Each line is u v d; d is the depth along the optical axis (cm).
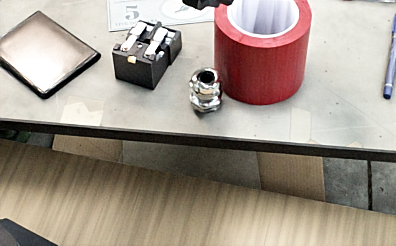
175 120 87.2
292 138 85.3
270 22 90.3
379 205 165.2
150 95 89.6
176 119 87.2
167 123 86.9
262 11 89.1
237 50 82.2
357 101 88.6
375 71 91.7
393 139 85.0
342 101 88.7
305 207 96.4
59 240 93.7
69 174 100.2
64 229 94.7
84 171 100.4
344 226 94.5
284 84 86.3
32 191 98.4
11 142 103.7
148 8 99.2
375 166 172.0
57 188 98.7
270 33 91.7
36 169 100.7
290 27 82.4
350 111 87.7
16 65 91.5
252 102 88.1
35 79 89.9
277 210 96.2
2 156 102.2
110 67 92.6
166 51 90.1
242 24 90.0
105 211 96.4
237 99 88.7
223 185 98.8
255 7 88.6
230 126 86.5
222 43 83.7
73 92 90.1
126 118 87.4
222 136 85.5
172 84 90.7
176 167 162.1
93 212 96.3
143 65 87.1
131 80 90.4
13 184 99.2
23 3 100.5
